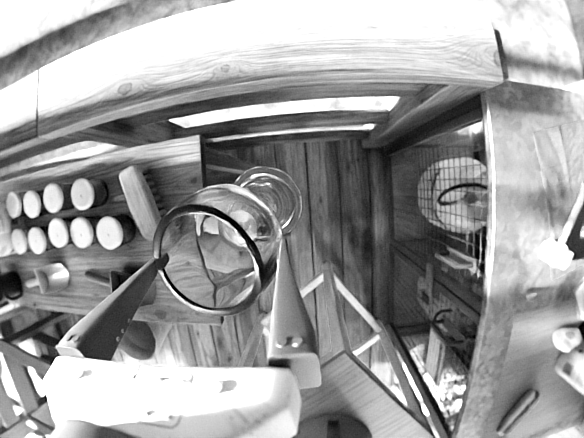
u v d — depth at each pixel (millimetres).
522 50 1103
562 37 1051
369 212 1290
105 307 132
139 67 329
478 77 299
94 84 336
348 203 1291
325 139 1122
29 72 1319
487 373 468
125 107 339
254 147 1286
